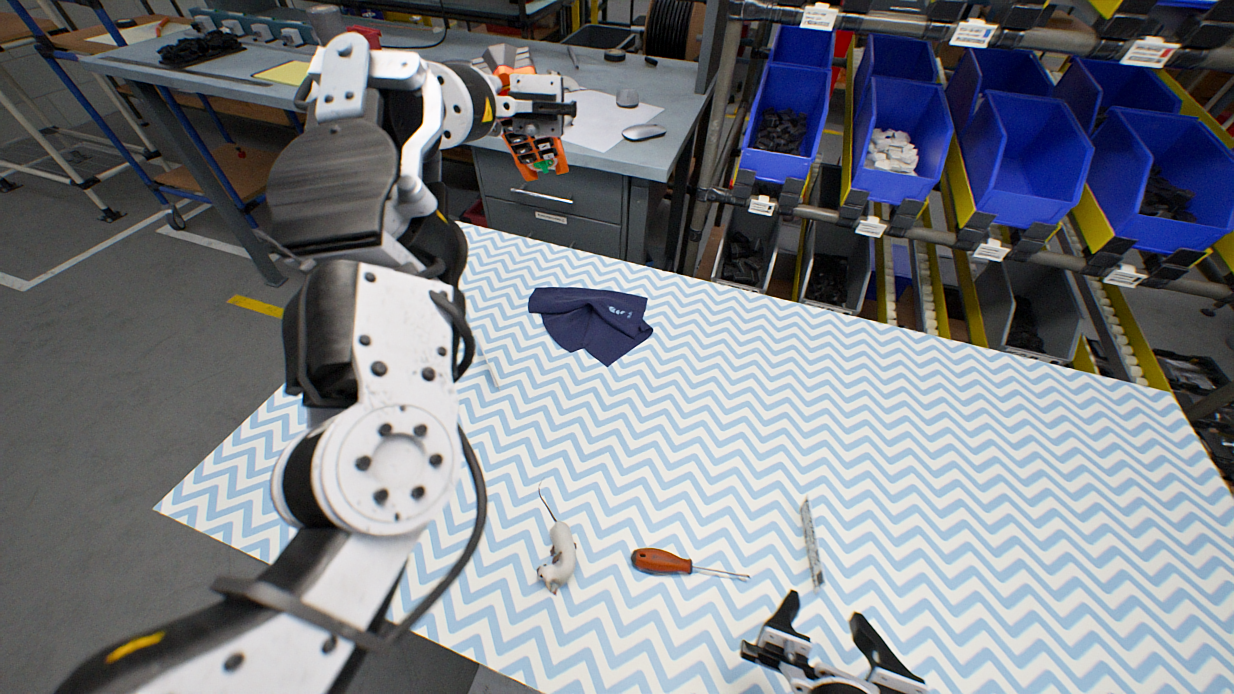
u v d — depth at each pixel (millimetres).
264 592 154
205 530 591
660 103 1201
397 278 212
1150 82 964
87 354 1715
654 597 551
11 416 1529
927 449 696
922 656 517
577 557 579
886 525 616
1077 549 601
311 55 1391
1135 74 1010
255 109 2673
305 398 225
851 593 559
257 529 594
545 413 724
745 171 922
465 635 520
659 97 1229
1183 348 1870
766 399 752
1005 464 682
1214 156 787
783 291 1701
